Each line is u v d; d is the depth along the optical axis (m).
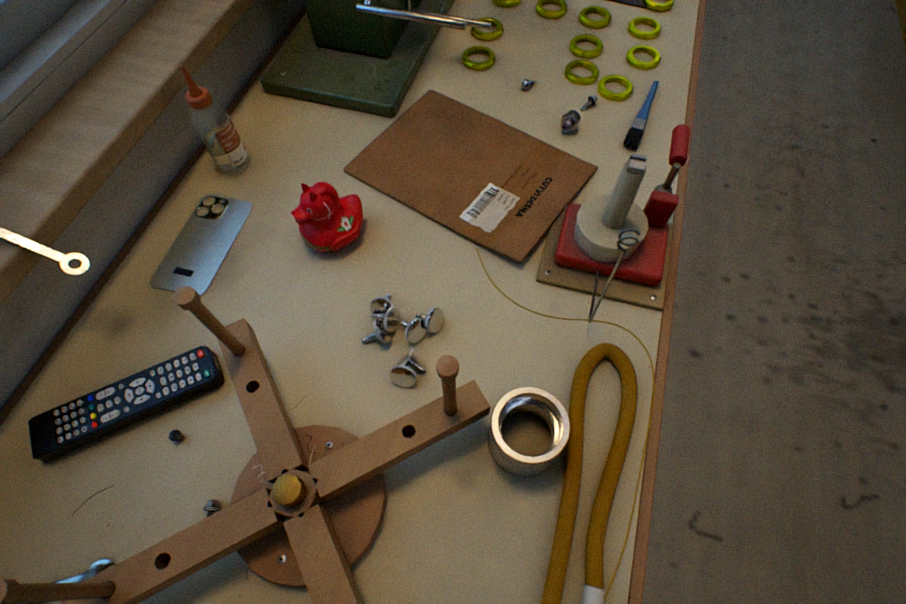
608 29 0.846
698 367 1.526
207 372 0.530
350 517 0.466
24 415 0.532
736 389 1.492
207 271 0.615
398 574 0.460
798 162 1.925
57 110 0.576
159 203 0.669
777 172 1.901
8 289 0.485
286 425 0.463
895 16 2.365
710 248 1.735
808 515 1.326
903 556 1.279
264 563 0.448
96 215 0.596
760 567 1.268
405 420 0.464
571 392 0.531
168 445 0.516
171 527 0.479
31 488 0.496
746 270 1.692
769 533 1.306
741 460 1.394
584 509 0.486
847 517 1.324
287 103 0.761
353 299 0.598
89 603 0.395
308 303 0.595
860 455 1.400
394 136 0.720
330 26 0.749
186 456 0.511
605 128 0.734
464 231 0.636
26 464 0.507
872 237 1.755
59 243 0.560
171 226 0.650
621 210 0.542
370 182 0.679
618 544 0.471
